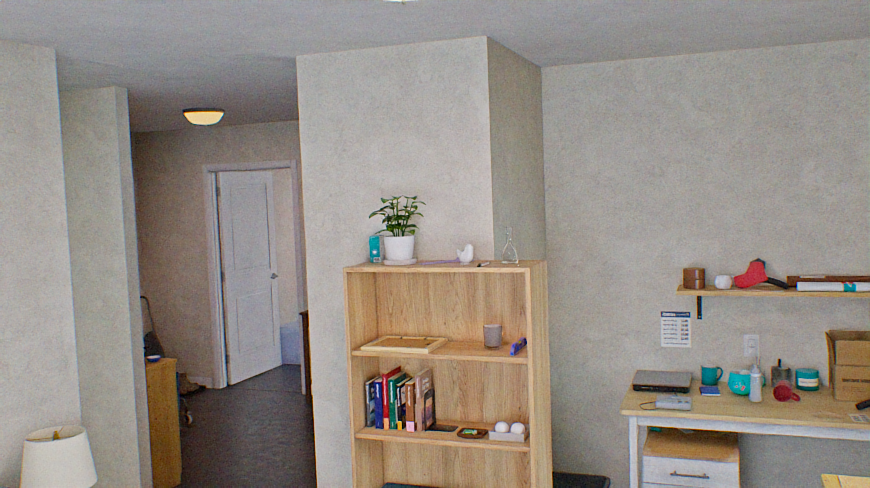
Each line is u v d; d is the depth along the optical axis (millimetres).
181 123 6831
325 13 2804
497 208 3464
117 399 4585
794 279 3886
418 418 3362
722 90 4004
